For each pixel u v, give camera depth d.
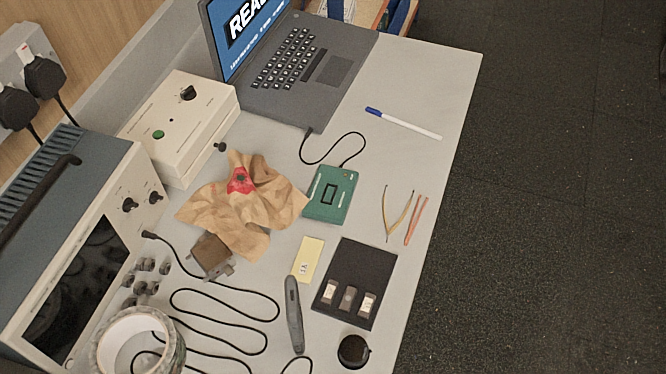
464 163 2.052
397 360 1.615
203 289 0.780
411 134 0.951
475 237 1.861
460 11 2.598
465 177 2.013
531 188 1.980
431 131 0.954
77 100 0.869
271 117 0.965
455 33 2.502
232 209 0.851
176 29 1.055
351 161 0.916
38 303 0.612
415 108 0.988
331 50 1.054
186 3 1.064
